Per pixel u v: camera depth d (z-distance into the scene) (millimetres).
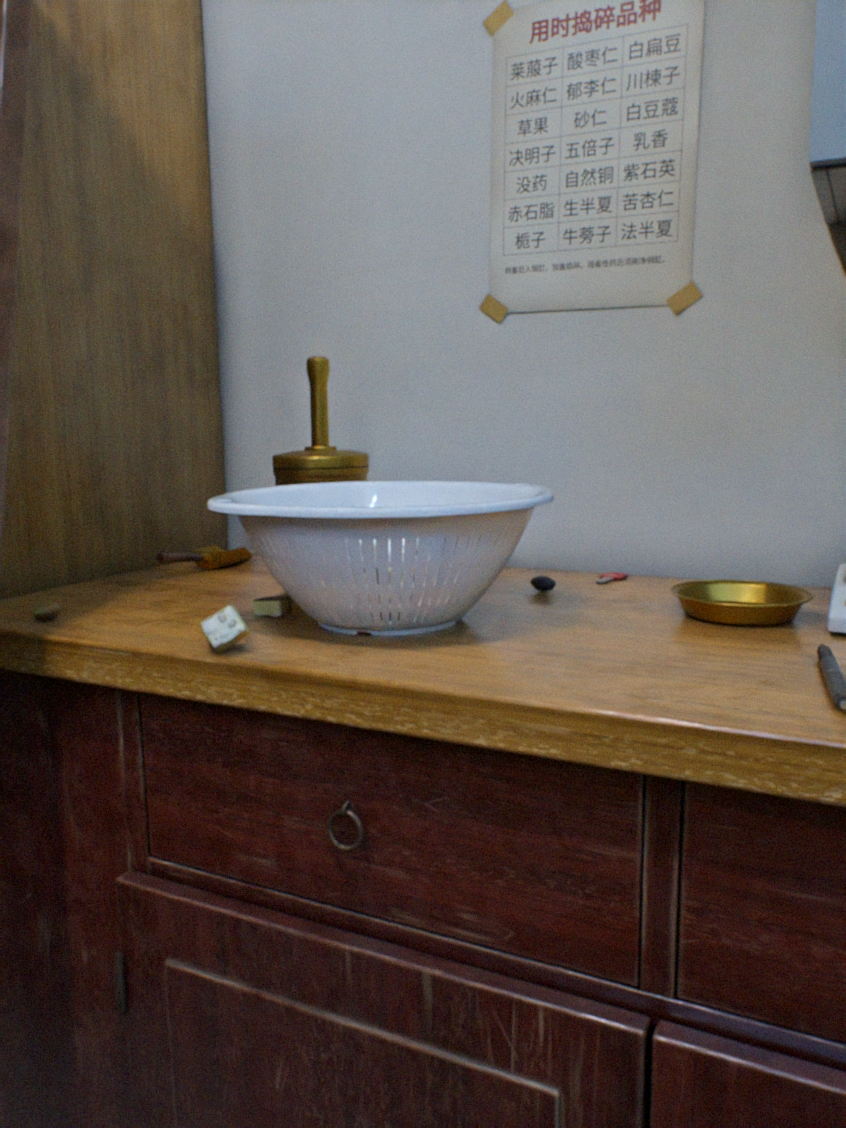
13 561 881
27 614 780
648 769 497
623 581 895
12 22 609
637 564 938
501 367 972
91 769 731
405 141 982
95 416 961
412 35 960
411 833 600
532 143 919
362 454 955
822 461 843
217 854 684
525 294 946
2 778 785
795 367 841
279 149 1054
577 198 907
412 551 625
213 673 630
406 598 652
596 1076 541
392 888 614
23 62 618
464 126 949
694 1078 513
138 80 986
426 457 1029
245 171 1080
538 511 978
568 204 912
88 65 924
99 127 942
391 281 1015
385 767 602
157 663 653
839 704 497
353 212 1023
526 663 602
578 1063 546
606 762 508
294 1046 644
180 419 1078
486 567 671
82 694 723
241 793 663
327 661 614
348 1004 620
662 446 908
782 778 465
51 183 893
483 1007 570
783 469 860
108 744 718
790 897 493
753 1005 512
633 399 913
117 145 965
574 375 937
